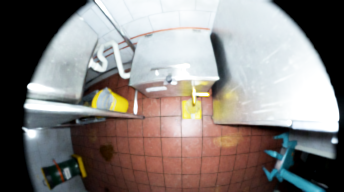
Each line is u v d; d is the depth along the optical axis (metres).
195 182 0.844
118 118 0.828
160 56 0.349
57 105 0.091
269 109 0.134
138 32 0.332
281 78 0.081
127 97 0.798
